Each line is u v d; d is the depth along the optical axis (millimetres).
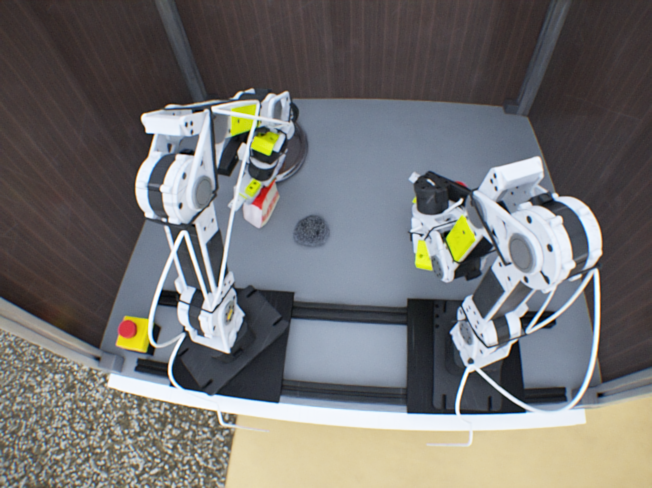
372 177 929
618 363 563
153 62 857
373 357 683
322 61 1004
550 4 744
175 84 990
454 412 583
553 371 633
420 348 650
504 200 436
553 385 619
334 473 1208
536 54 871
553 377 627
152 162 392
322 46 961
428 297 742
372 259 800
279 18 891
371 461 1224
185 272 512
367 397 615
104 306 740
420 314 686
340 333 714
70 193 620
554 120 861
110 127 725
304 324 728
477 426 598
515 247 334
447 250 526
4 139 447
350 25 896
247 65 1031
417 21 864
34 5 460
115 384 674
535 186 375
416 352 647
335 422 624
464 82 1011
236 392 626
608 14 576
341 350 695
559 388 587
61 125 573
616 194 607
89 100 641
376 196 894
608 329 610
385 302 743
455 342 573
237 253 830
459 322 527
